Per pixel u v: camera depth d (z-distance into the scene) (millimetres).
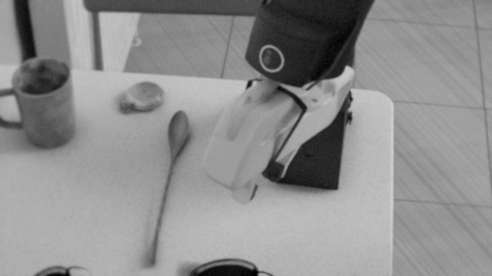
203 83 1407
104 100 1375
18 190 1253
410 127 2464
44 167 1283
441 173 2360
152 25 2705
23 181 1264
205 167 865
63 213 1229
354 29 848
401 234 2224
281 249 1205
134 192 1259
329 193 1272
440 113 2505
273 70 840
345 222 1239
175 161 1300
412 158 2390
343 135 1213
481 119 2496
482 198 2309
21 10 1828
